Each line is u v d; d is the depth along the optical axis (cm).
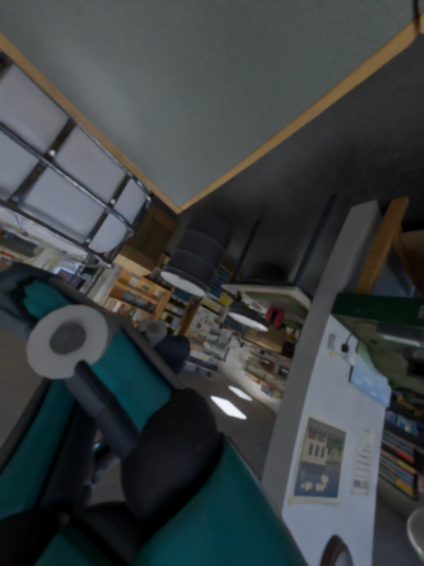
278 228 195.9
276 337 523.0
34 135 79.8
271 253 242.1
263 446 322.8
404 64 91.7
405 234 131.5
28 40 45.8
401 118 103.7
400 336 98.5
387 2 24.5
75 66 44.8
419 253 140.7
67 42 41.9
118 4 33.7
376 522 306.4
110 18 35.5
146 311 441.7
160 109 42.8
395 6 24.5
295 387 116.3
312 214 165.6
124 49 37.7
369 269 122.9
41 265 363.1
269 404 596.6
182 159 50.7
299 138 122.9
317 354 115.9
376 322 108.3
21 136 78.0
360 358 144.5
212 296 325.4
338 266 132.0
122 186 95.7
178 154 50.0
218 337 559.4
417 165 116.8
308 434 112.8
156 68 37.4
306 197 153.8
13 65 76.8
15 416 168.0
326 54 28.2
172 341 6.2
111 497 137.6
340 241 140.1
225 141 41.8
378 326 105.0
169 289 443.4
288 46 28.8
